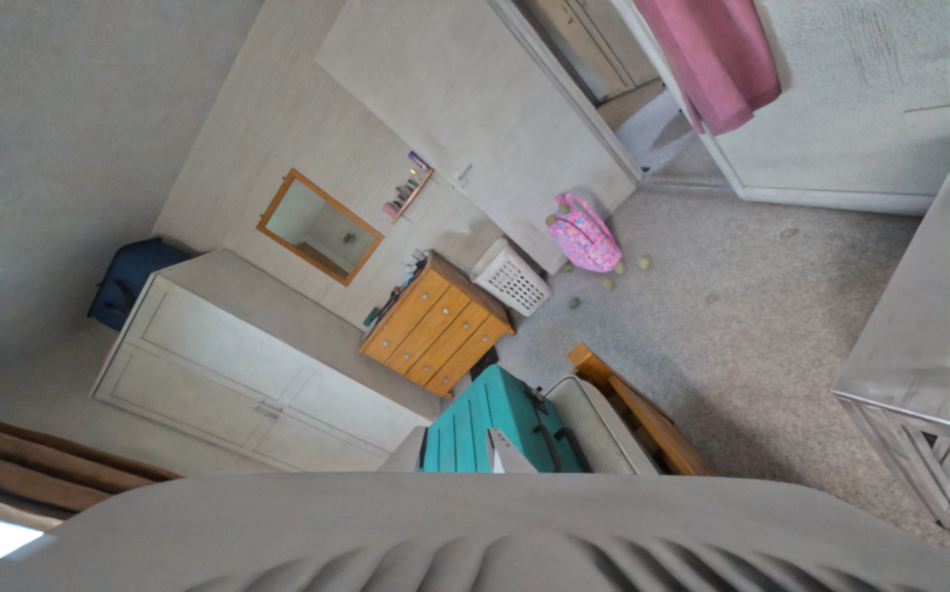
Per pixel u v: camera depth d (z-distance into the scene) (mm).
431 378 2280
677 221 1614
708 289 1237
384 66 1674
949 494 498
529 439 557
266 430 2120
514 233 2141
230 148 1915
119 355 1778
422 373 2245
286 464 2272
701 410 999
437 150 1873
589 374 902
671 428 912
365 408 2143
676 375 1132
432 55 1678
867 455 685
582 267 2046
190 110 1704
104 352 2099
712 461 897
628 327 1448
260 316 1889
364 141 1980
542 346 1900
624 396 834
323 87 1841
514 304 2186
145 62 1341
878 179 875
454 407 783
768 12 747
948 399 325
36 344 1841
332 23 1726
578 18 3175
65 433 1696
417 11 1595
